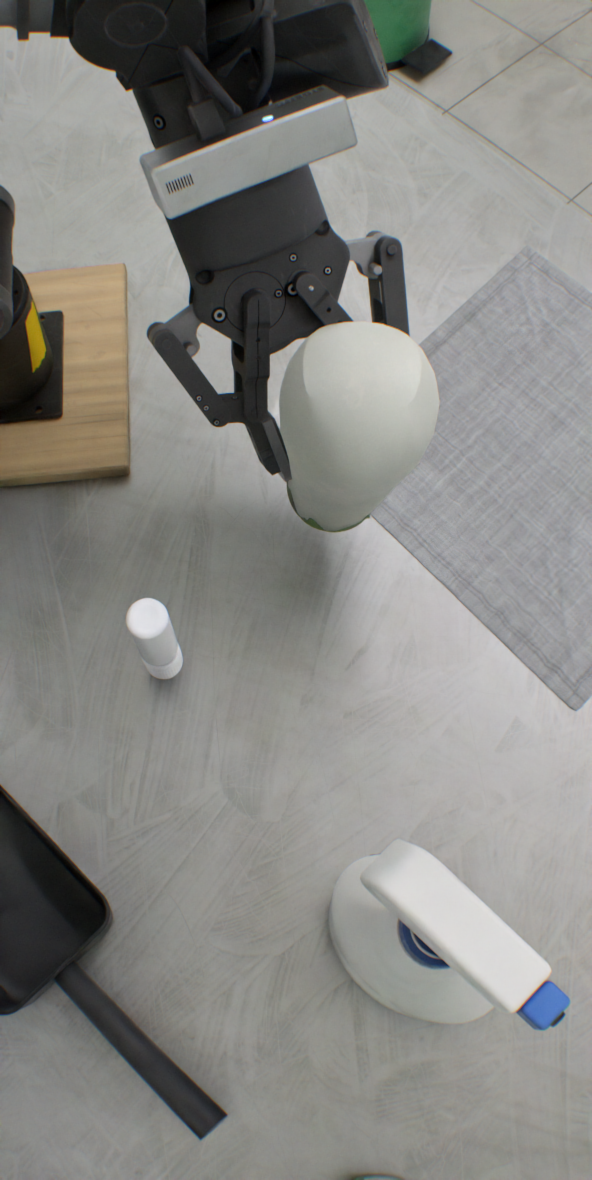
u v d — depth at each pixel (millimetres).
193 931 635
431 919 404
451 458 729
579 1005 617
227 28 465
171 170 461
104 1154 592
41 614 699
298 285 559
